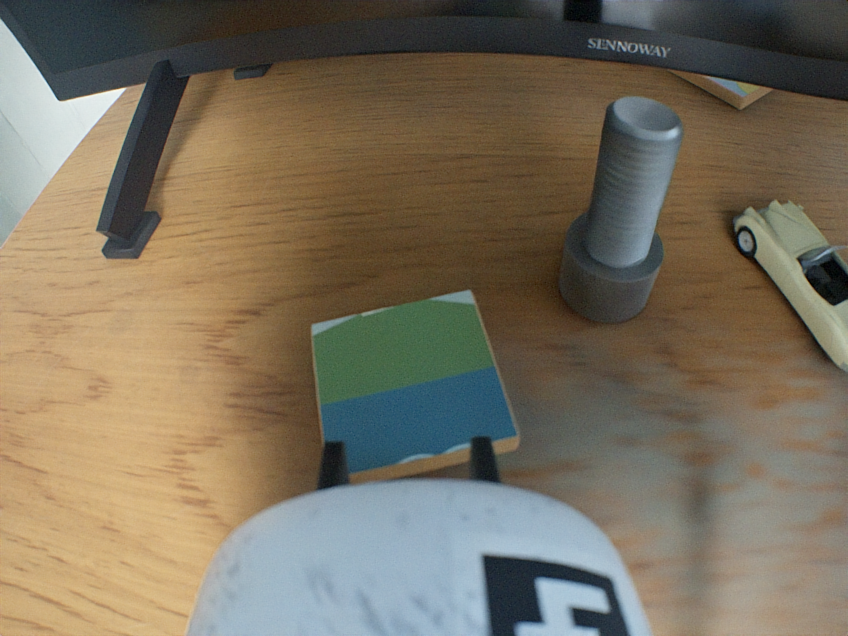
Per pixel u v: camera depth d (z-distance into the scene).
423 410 0.132
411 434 0.128
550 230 0.178
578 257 0.143
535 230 0.179
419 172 0.202
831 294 0.142
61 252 0.200
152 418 0.147
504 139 0.212
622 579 0.067
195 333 0.164
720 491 0.120
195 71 0.192
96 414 0.149
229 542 0.073
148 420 0.146
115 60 0.186
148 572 0.118
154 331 0.167
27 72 0.345
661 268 0.165
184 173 0.221
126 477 0.135
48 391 0.155
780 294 0.155
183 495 0.131
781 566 0.105
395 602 0.054
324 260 0.178
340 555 0.061
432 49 0.176
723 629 0.099
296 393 0.148
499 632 0.051
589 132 0.212
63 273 0.191
